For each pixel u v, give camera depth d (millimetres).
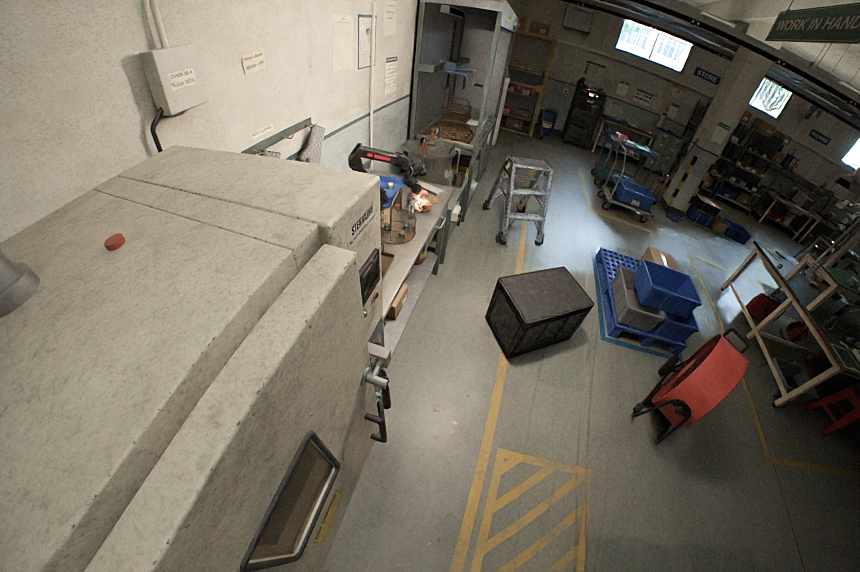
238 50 797
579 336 2303
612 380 2043
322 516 611
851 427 1795
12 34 275
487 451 1629
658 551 1231
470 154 2643
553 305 1911
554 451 1655
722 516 1343
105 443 193
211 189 510
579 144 5780
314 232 458
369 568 1136
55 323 259
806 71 2075
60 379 217
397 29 1776
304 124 1298
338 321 469
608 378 2053
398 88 2171
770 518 1302
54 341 243
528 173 4364
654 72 4692
